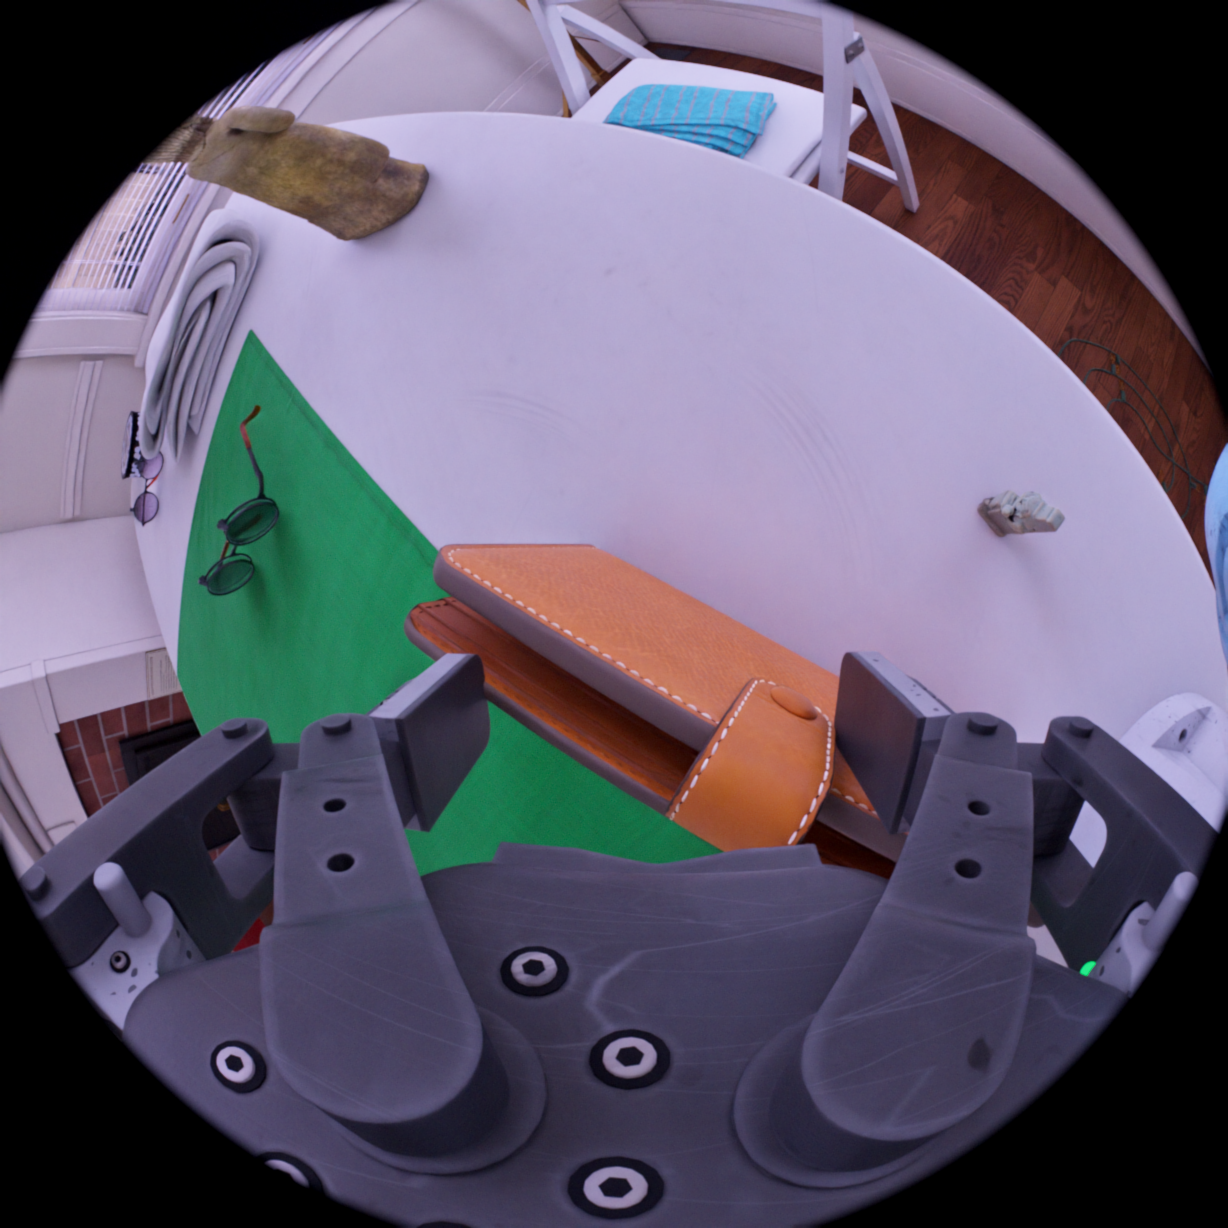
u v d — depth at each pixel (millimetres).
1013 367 123
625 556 203
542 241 197
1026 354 119
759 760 81
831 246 145
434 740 83
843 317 151
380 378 253
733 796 80
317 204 193
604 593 134
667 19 551
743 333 168
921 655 158
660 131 391
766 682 115
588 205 184
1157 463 465
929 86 369
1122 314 422
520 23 499
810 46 458
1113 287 410
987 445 135
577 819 231
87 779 651
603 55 713
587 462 204
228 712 421
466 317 221
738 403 174
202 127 77
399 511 254
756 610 184
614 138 170
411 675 267
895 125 321
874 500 159
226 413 358
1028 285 541
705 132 367
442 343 230
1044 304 534
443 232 222
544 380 208
